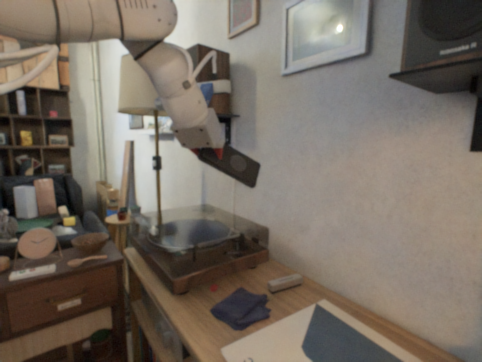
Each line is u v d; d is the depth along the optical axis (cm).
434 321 55.8
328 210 74.9
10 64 31.4
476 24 31.8
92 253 95.2
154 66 39.9
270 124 91.2
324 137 74.0
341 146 70.0
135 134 227.2
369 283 66.8
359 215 67.5
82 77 321.7
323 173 75.3
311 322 59.9
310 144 78.1
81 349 101.3
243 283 77.0
